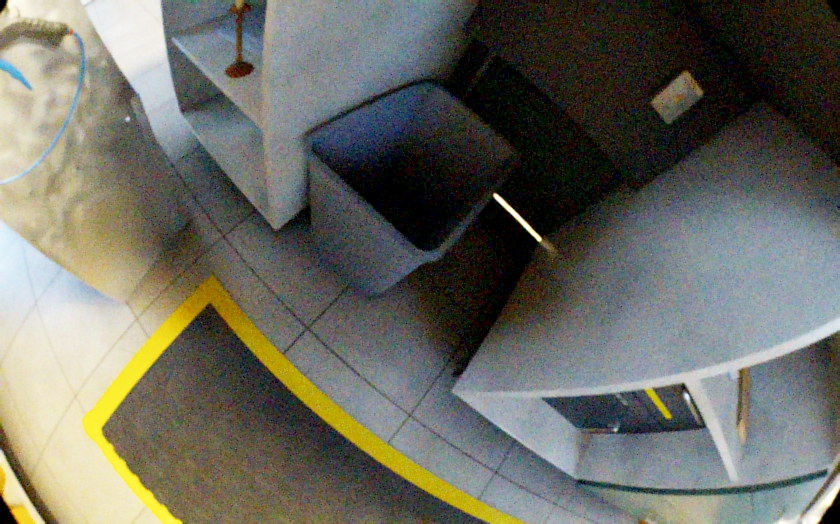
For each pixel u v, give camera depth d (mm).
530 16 429
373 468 571
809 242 93
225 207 684
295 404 574
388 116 560
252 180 622
